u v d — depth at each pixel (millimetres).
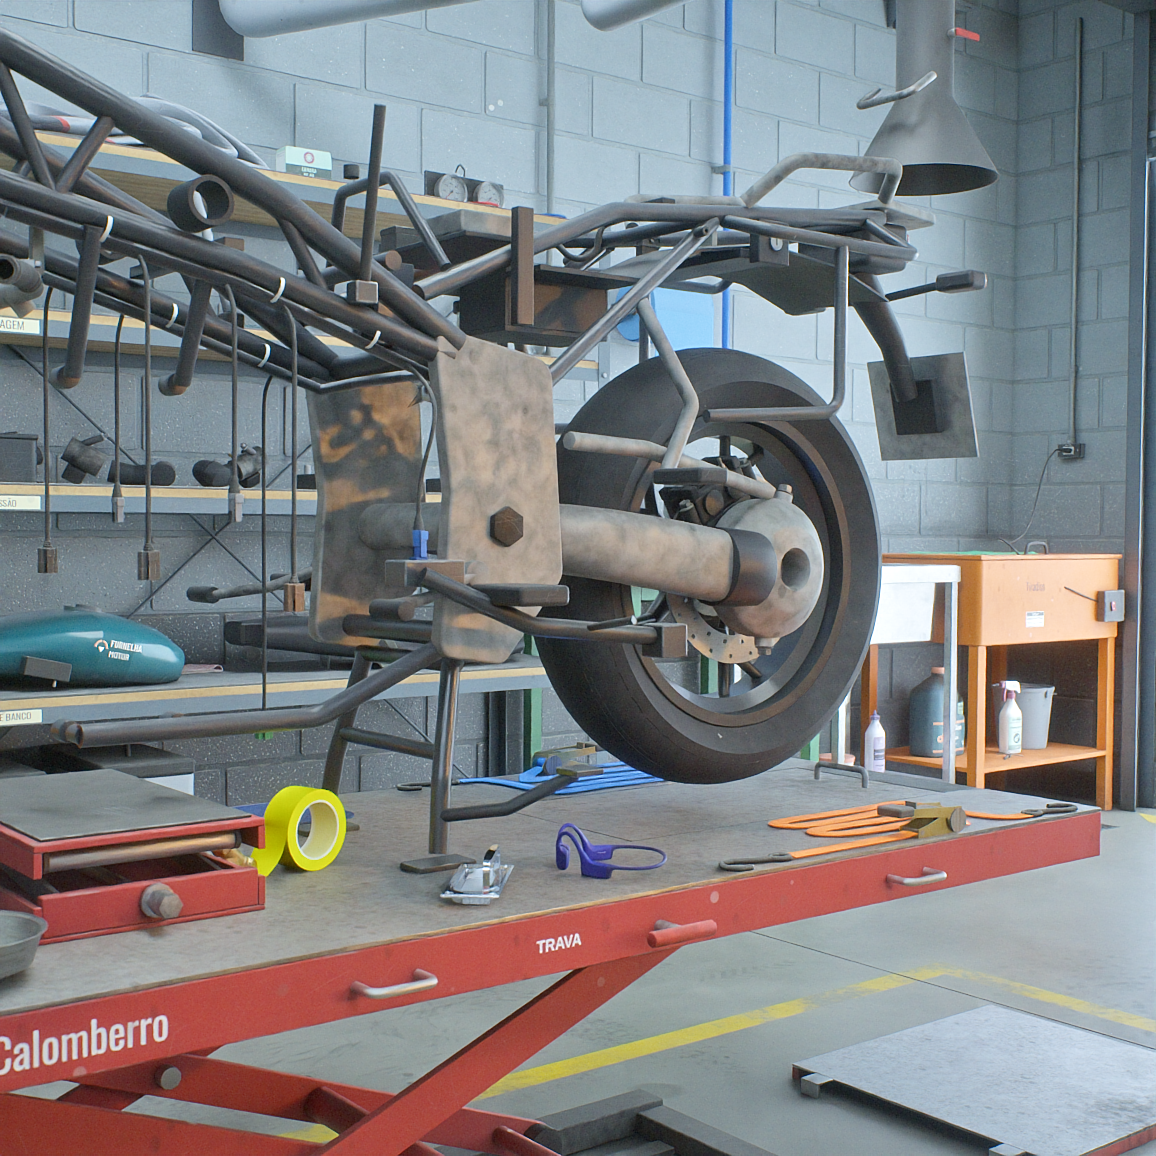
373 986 1490
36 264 1535
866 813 2164
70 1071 1308
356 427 2043
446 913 1599
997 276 5957
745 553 2059
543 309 1994
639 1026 3094
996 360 5964
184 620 3937
